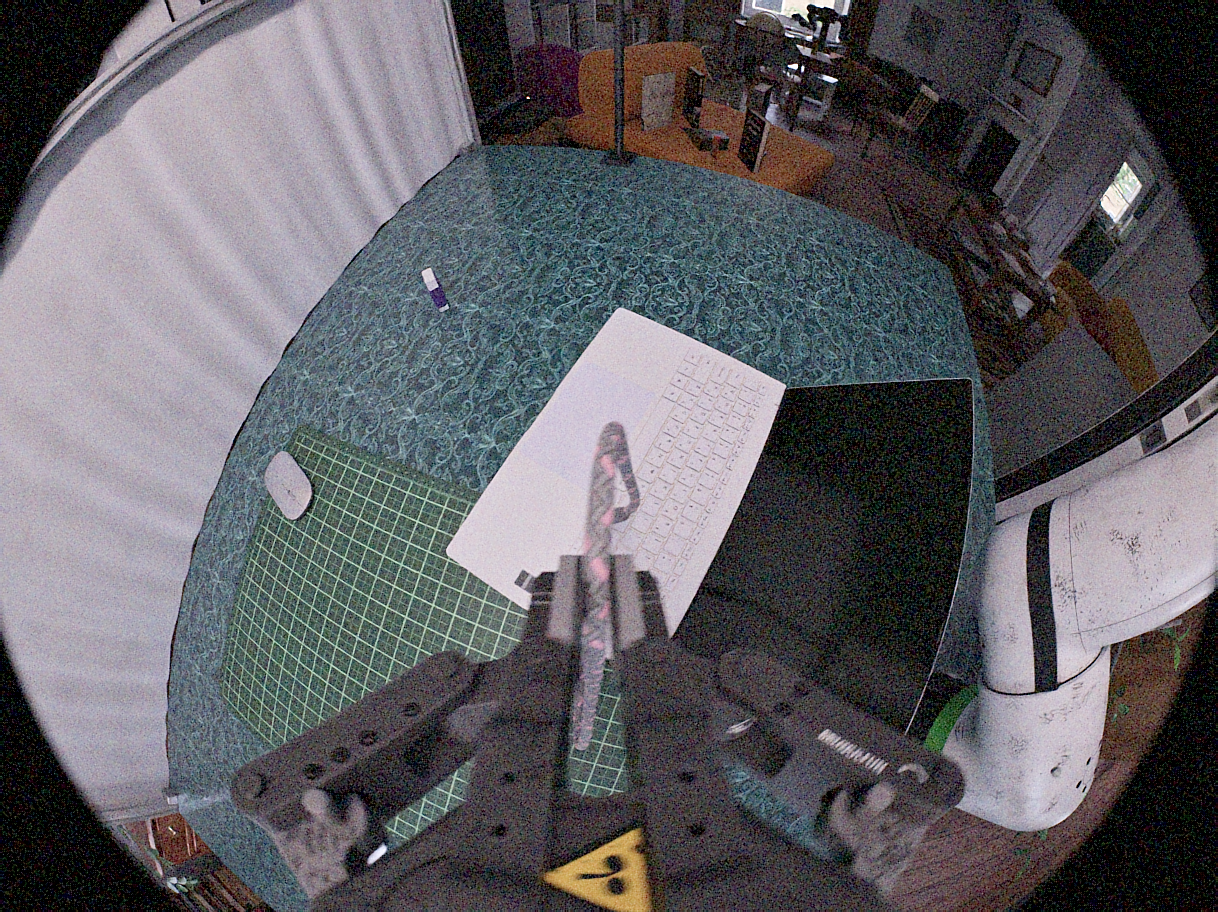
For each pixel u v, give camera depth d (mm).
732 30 2668
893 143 2080
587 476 384
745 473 382
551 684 63
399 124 502
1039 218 1374
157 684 236
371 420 430
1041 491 439
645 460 392
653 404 415
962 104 1960
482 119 1102
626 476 214
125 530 228
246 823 183
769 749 60
